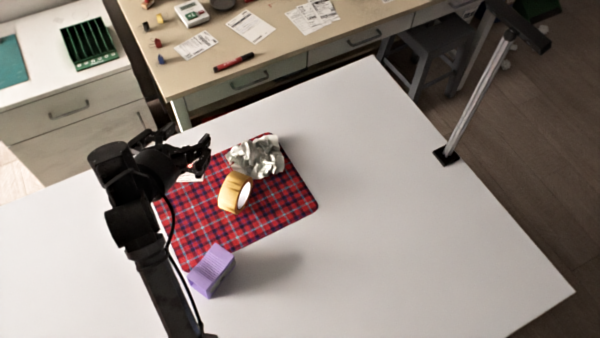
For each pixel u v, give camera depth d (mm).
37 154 1701
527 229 2059
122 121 1773
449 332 1138
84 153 1812
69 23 1670
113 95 1651
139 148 784
